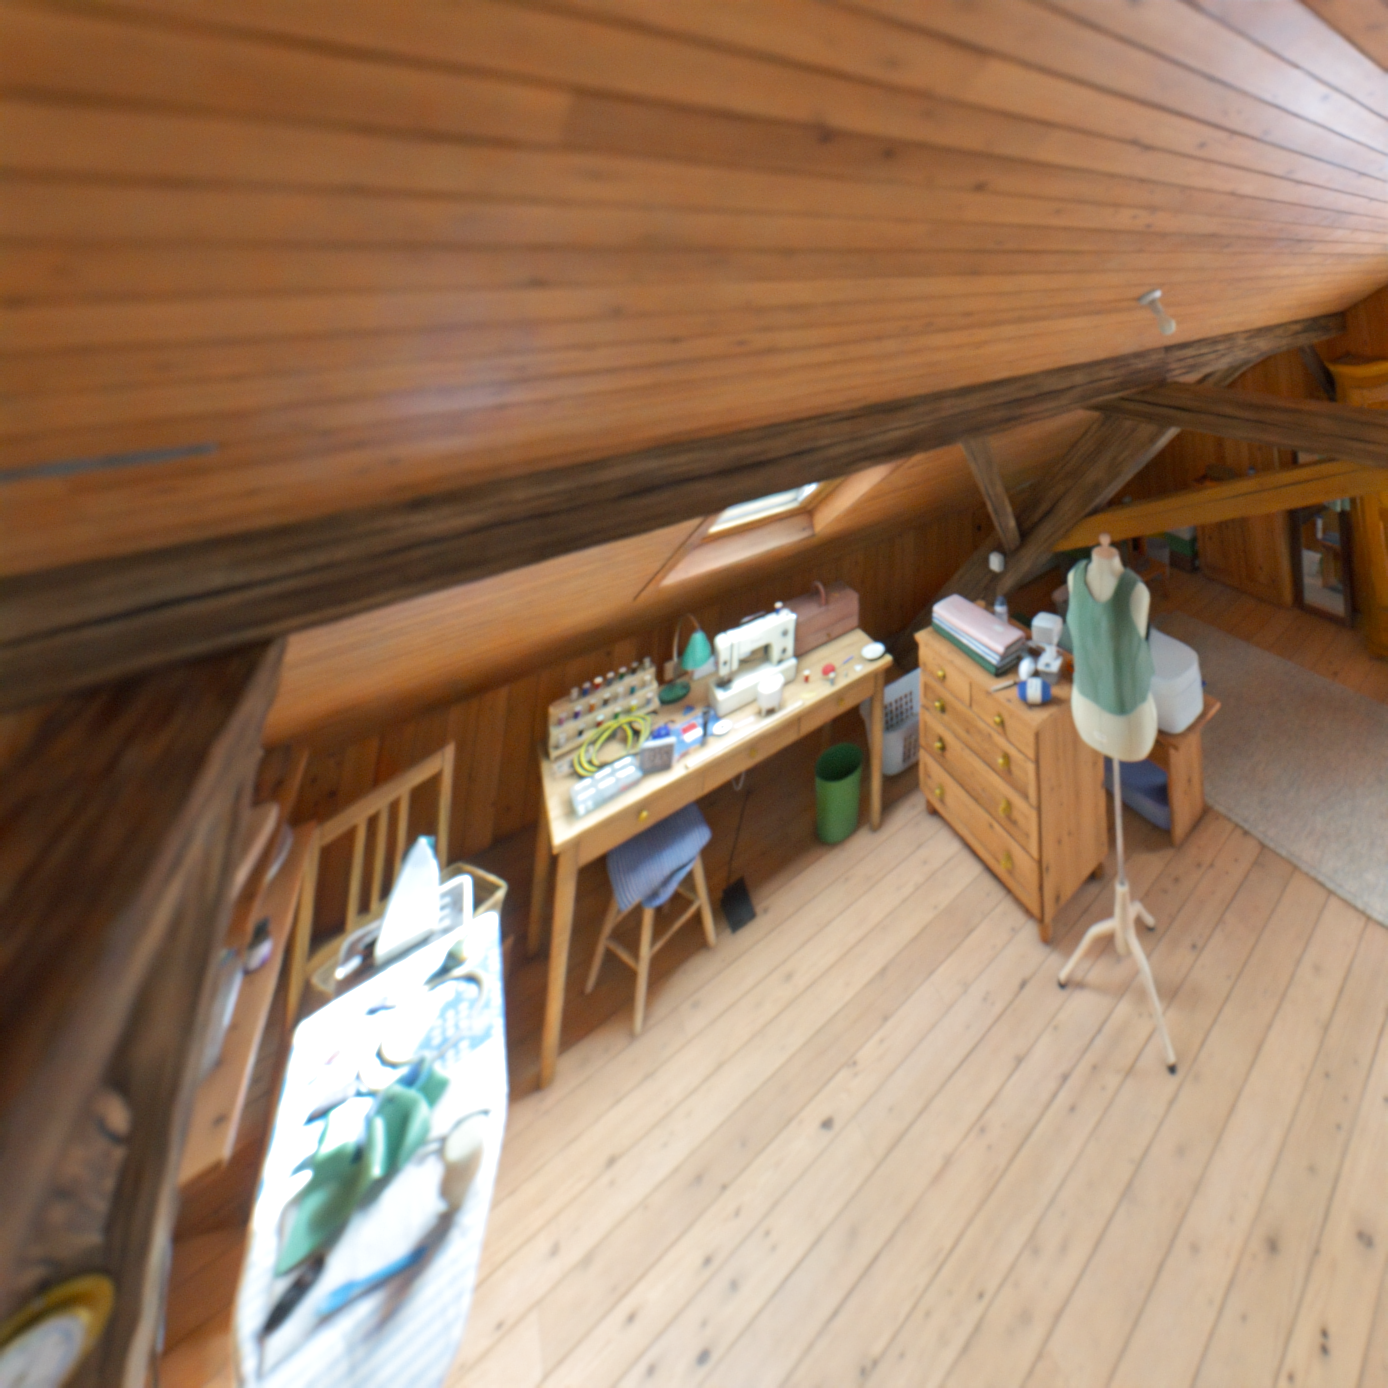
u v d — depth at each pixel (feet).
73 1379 2.509
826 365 4.575
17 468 2.231
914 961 7.512
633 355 3.348
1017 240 4.202
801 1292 5.083
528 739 9.678
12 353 1.873
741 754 8.165
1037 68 2.814
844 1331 4.889
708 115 2.238
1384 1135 5.908
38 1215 1.514
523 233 2.326
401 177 1.935
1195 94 3.597
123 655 2.848
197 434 2.470
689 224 2.675
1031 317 5.674
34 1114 1.400
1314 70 3.984
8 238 1.611
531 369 3.059
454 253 2.265
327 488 3.160
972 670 9.093
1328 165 5.689
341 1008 4.872
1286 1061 6.475
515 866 8.878
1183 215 5.166
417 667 6.621
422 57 1.675
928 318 4.664
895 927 7.908
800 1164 5.818
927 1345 4.816
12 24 1.288
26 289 1.734
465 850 9.018
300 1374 3.234
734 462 4.849
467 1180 3.807
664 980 7.378
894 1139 5.968
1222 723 11.265
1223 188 5.037
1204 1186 5.610
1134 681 7.428
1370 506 13.247
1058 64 2.841
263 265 1.981
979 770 8.662
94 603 2.818
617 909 8.229
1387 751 10.520
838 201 2.992
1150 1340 4.812
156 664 2.912
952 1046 6.675
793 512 9.995
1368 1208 5.455
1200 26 3.067
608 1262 5.266
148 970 2.072
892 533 14.290
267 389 2.428
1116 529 9.594
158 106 1.523
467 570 3.697
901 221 3.378
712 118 2.257
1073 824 8.200
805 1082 6.409
